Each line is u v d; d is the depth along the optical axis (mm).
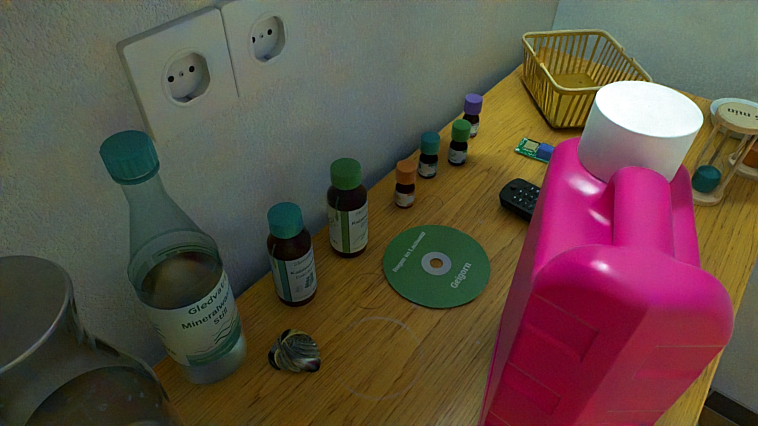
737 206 651
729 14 815
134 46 345
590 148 319
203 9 383
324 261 585
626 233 242
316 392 474
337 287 559
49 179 351
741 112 588
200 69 407
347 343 510
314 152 577
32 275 243
